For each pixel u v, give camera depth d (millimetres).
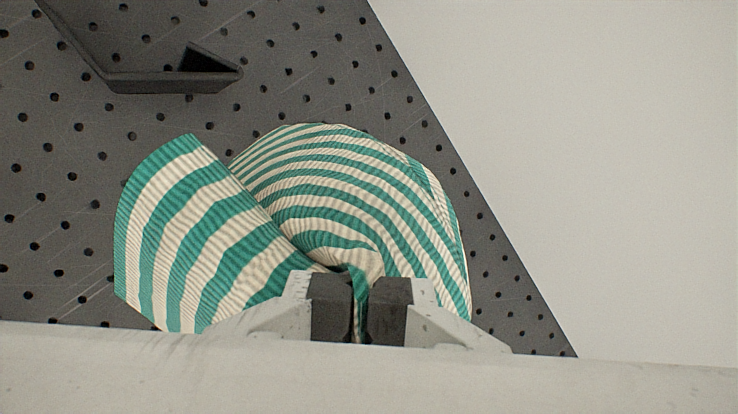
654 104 291
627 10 267
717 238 315
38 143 408
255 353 82
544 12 314
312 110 473
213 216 155
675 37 255
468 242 537
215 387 75
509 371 82
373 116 491
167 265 163
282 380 77
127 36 420
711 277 340
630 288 424
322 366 80
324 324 123
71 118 413
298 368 80
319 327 123
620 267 417
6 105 399
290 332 116
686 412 75
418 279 133
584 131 351
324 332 123
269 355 82
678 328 405
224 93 447
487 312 554
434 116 511
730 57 239
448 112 485
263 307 114
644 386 80
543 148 401
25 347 80
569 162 386
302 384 76
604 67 303
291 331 116
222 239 152
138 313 444
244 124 455
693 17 242
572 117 352
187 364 79
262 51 454
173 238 158
